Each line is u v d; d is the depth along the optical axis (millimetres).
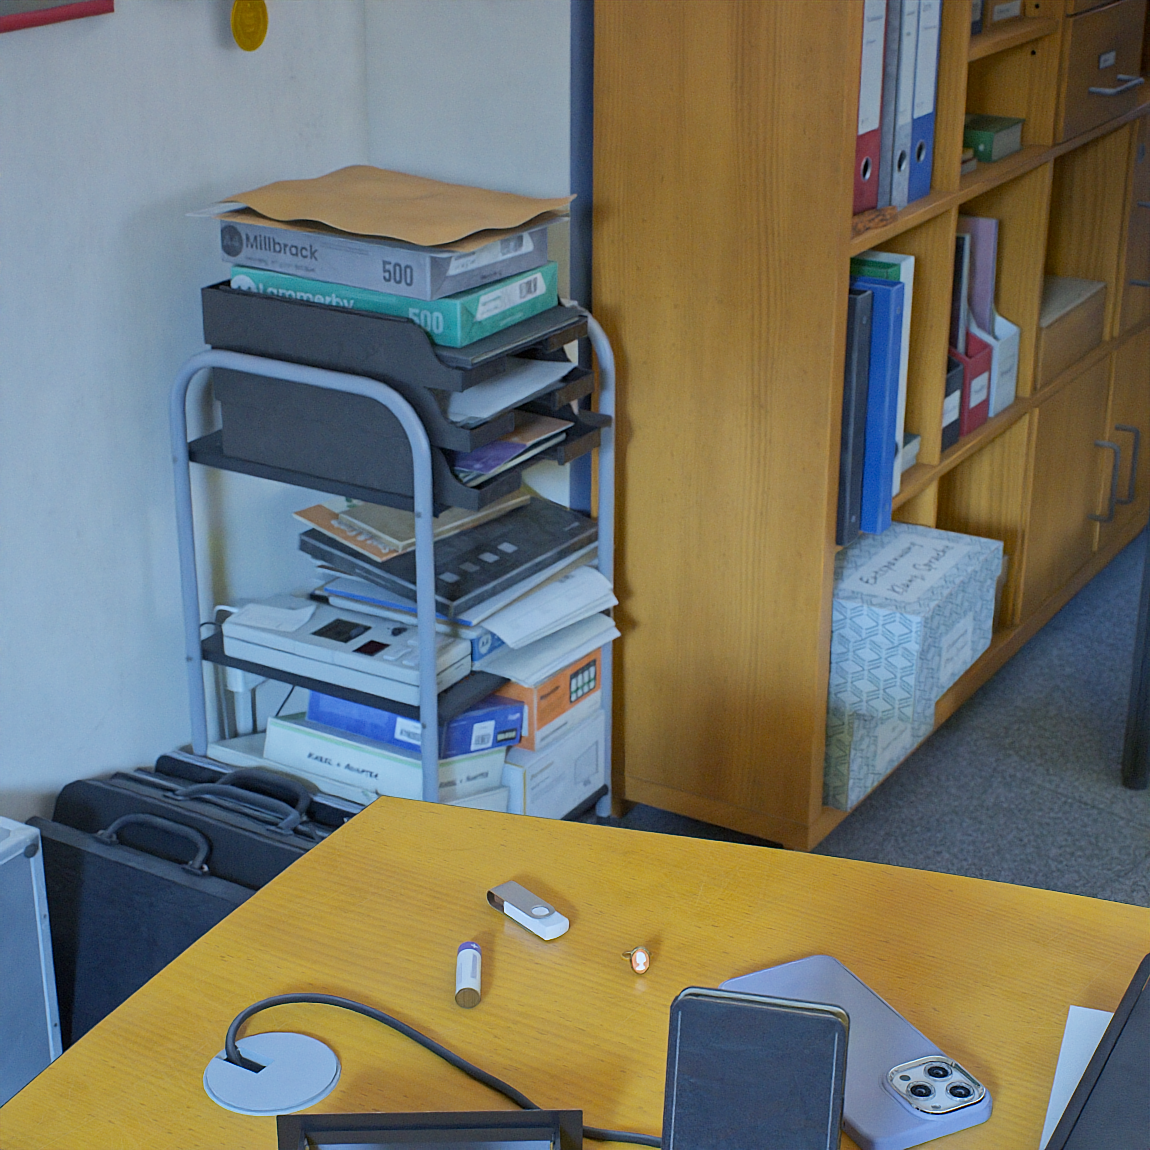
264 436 2436
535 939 1296
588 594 2647
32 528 2395
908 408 2948
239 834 2365
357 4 2703
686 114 2552
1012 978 1258
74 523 2451
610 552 2696
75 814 2473
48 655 2458
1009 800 3027
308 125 2667
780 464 2638
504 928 1308
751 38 2477
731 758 2820
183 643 2660
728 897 1342
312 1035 1203
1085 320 3408
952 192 2813
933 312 2883
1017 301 3199
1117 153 3416
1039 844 2912
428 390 2293
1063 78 3075
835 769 2815
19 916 2244
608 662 2751
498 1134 1070
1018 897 1343
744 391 2632
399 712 2459
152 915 2343
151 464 2543
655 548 2776
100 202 2384
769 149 2510
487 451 2392
